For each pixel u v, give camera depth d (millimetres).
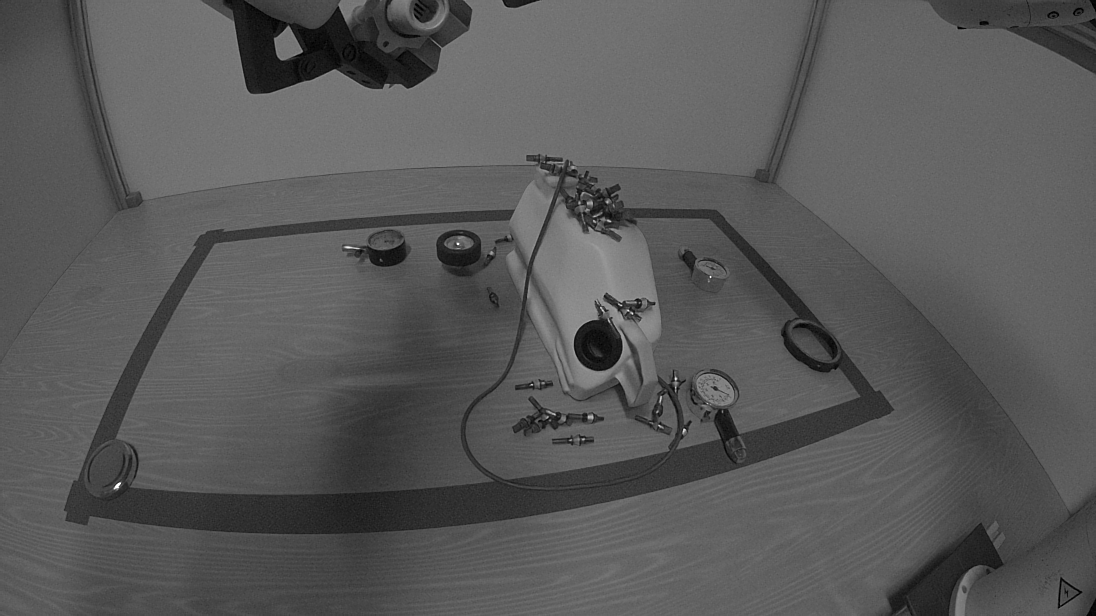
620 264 385
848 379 477
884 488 349
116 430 320
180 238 600
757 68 817
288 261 570
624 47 753
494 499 342
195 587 234
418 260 594
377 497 330
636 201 804
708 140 927
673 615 269
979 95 418
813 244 764
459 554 302
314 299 513
